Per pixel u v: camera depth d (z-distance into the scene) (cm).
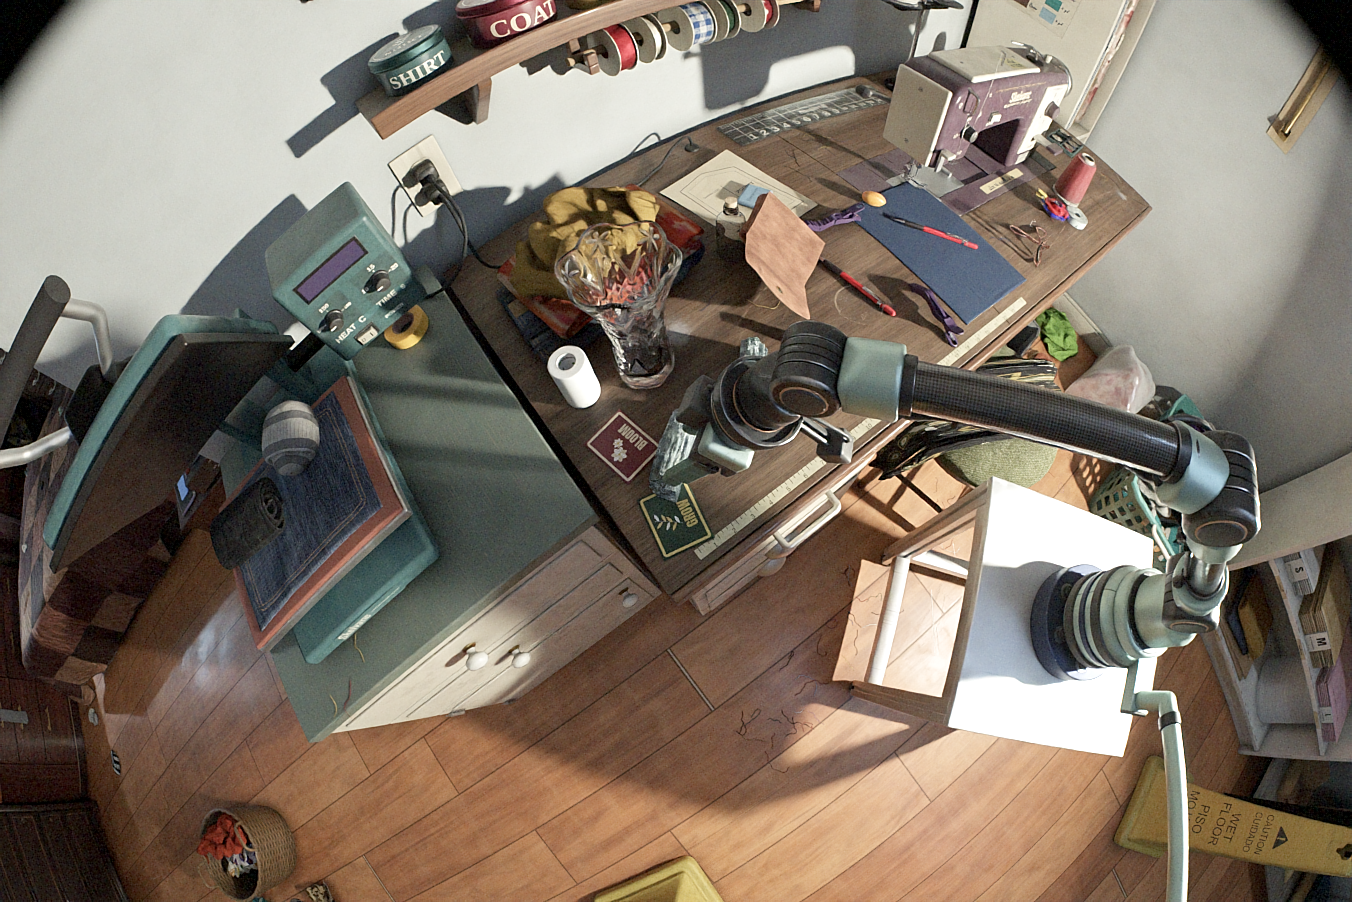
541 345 59.4
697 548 55.2
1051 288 59.3
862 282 61.2
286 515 45.6
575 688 127.4
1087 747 58.1
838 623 125.4
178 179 27.0
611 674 127.5
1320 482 56.3
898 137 53.8
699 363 60.1
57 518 18.2
